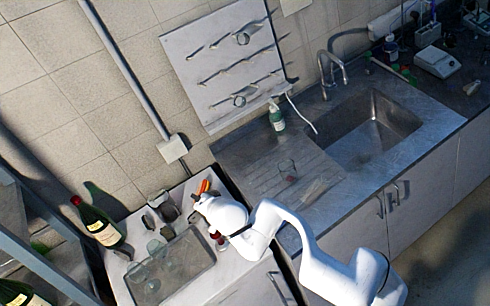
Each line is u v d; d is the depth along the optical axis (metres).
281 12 1.795
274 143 1.925
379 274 0.899
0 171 1.353
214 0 1.578
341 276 0.874
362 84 2.147
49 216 1.536
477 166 2.325
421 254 2.341
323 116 2.033
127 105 1.570
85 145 1.545
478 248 2.316
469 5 2.556
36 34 1.274
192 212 1.689
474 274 2.213
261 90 1.914
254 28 1.724
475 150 2.189
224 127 1.817
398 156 1.754
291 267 1.659
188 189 1.834
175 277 1.523
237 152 1.919
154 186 1.834
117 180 1.703
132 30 1.445
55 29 1.299
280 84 1.961
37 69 1.323
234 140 1.966
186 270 1.537
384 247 2.076
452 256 2.305
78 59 1.383
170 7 1.488
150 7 1.445
